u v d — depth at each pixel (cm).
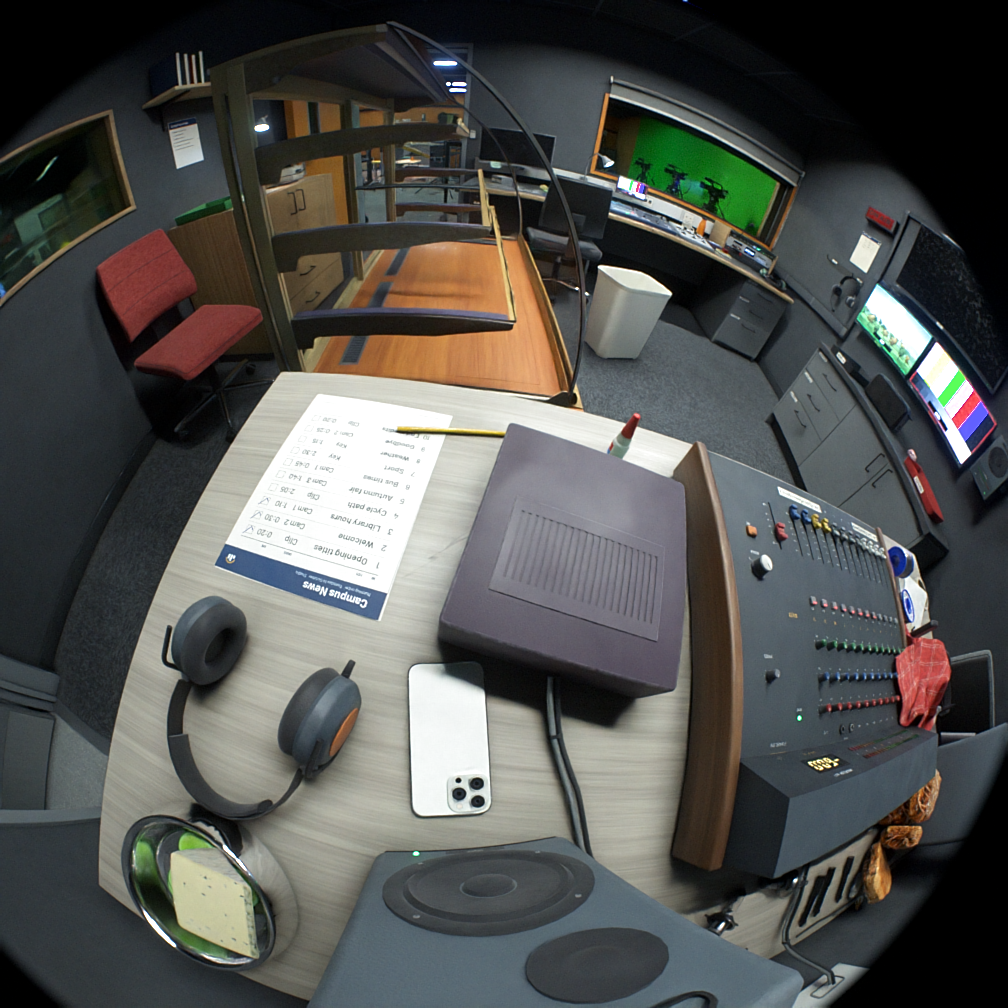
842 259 84.2
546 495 34.8
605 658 27.8
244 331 118.7
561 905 12.8
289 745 24.3
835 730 23.1
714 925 17.2
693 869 23.2
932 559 59.2
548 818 27.6
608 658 27.8
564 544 32.4
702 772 25.8
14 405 60.5
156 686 31.0
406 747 30.7
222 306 122.3
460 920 12.7
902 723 20.0
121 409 117.7
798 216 106.0
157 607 35.1
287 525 40.5
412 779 28.6
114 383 108.5
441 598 37.4
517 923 11.7
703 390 179.8
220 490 42.7
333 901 22.8
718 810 21.2
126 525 123.9
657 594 30.4
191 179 86.7
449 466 45.1
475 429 47.2
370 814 27.5
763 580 32.0
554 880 16.4
